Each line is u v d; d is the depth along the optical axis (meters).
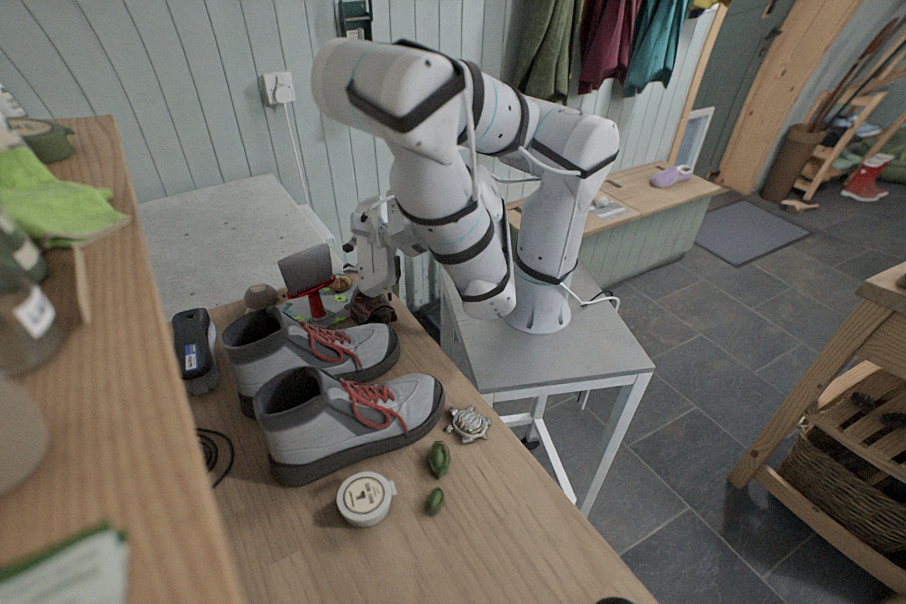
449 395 0.856
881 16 2.941
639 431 1.926
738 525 1.637
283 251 1.287
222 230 1.365
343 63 0.540
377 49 0.524
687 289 2.608
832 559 1.552
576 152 0.766
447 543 0.663
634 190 2.429
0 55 1.224
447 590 0.619
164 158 1.492
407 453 0.767
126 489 0.271
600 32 1.839
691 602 1.459
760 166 3.288
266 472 0.743
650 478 1.772
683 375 2.147
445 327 1.321
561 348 1.008
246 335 0.775
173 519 0.259
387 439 0.750
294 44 1.477
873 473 1.665
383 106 0.511
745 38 2.821
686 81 2.437
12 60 1.233
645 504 1.697
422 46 0.534
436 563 0.644
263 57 1.457
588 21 1.905
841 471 1.450
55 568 0.233
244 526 0.681
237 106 1.507
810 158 3.324
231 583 0.240
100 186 0.554
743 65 2.968
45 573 0.232
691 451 1.857
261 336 0.796
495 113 0.690
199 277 1.200
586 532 0.675
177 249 1.294
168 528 0.255
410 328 0.989
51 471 0.279
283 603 0.607
